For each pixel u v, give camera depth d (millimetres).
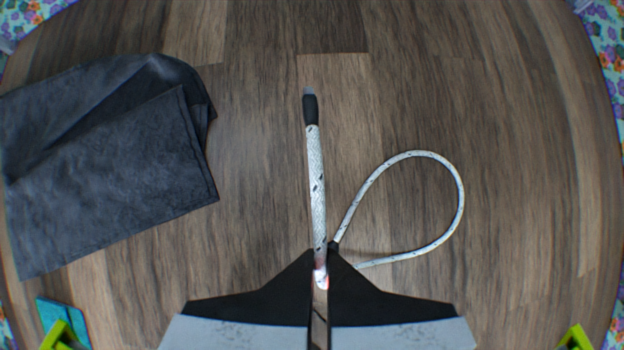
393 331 65
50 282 243
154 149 254
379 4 293
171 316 250
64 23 280
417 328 65
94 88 257
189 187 262
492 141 281
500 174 278
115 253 254
